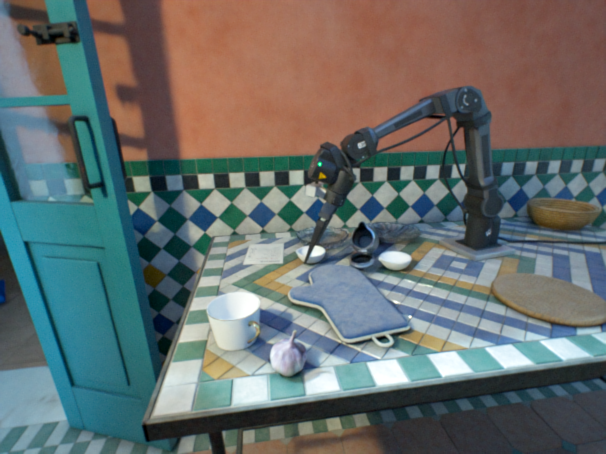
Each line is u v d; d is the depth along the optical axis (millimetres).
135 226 1061
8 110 910
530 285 685
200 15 905
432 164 1148
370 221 1187
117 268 906
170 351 522
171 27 904
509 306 623
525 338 538
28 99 799
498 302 646
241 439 850
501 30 1041
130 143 985
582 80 1137
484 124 774
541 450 1121
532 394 1351
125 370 1058
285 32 951
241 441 845
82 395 1145
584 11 1061
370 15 970
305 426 1226
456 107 734
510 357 495
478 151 799
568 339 535
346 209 1154
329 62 995
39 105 798
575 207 1130
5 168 904
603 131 1215
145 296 958
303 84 1004
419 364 484
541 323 577
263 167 1062
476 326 572
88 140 790
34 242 966
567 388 1376
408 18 988
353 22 969
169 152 1010
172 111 973
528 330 558
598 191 1292
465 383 456
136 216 1051
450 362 486
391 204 1174
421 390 448
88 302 985
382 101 1057
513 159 1189
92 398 1137
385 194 1158
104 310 980
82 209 867
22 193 985
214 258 887
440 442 1155
